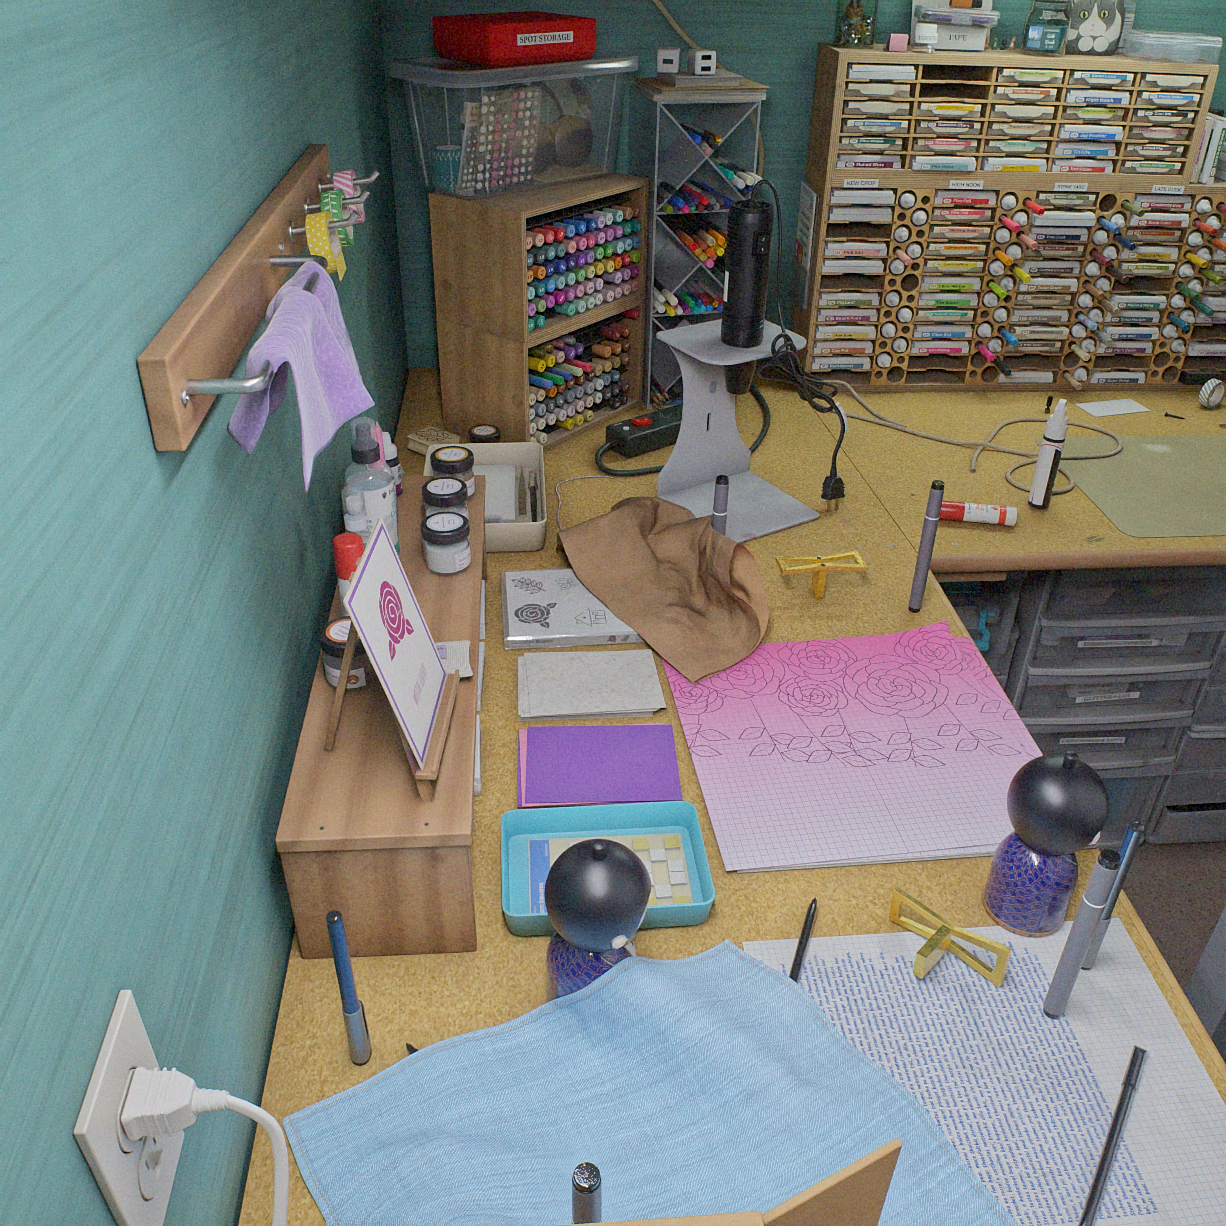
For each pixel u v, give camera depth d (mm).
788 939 823
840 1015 767
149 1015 517
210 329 601
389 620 740
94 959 455
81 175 463
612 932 693
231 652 687
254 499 757
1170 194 1613
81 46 462
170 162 584
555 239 1405
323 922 780
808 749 1001
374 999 772
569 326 1476
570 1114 700
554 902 700
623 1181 660
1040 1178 666
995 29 1584
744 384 1312
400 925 788
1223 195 1603
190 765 596
